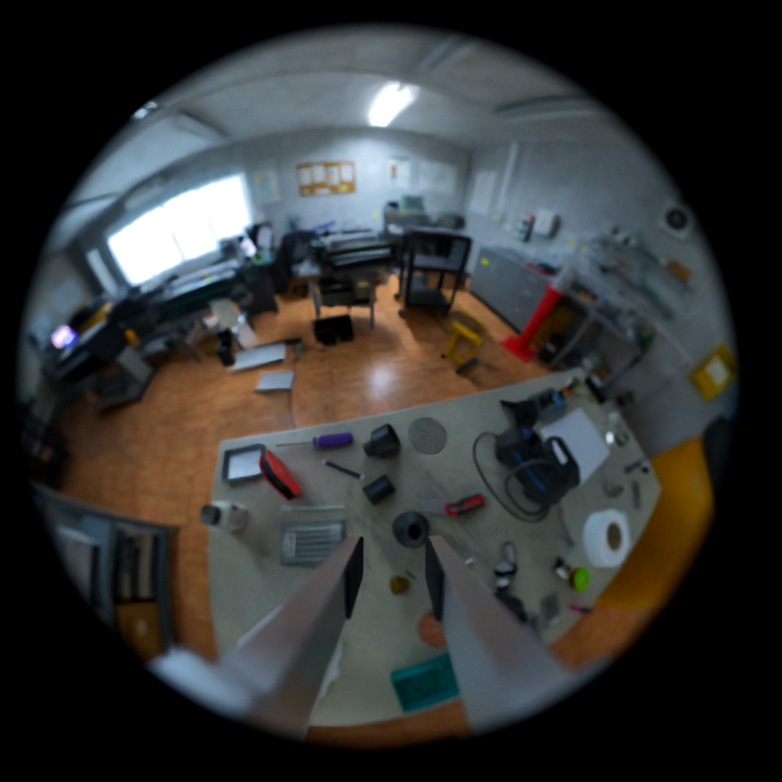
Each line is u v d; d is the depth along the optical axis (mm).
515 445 351
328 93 749
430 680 116
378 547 310
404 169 2371
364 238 1590
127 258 1715
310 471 406
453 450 446
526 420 465
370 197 2725
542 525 309
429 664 145
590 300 1289
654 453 828
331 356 1819
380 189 2631
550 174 1179
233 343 1973
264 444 441
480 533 319
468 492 379
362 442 458
